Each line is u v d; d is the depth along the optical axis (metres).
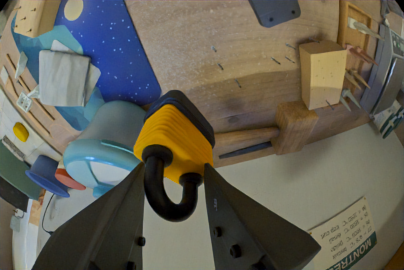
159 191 0.065
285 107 0.226
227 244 0.051
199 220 0.337
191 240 0.306
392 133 0.228
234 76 0.197
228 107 0.244
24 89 0.112
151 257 0.288
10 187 0.168
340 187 0.264
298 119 0.204
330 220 0.223
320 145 0.365
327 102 0.166
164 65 0.173
